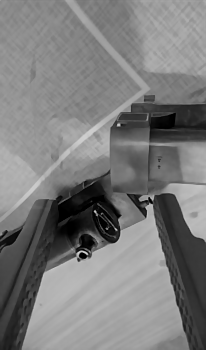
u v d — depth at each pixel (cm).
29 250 10.1
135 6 10.8
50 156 15.1
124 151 9.2
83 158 14.7
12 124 14.7
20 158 15.7
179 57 11.2
